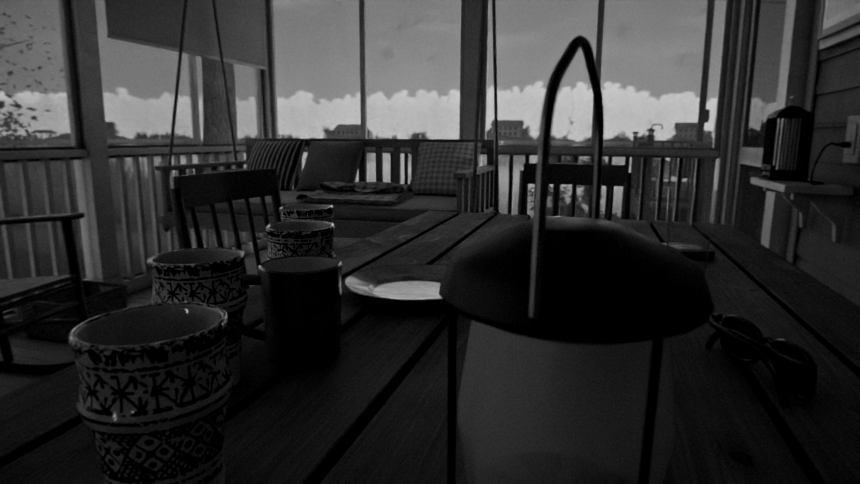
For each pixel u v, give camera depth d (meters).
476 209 3.412
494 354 0.213
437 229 1.358
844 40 2.204
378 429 0.424
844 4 2.162
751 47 3.490
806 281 0.875
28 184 2.768
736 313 0.711
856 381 0.508
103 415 0.269
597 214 0.273
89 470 0.365
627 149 4.015
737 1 3.638
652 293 0.183
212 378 0.294
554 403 0.198
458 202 2.945
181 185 1.256
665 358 0.209
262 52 4.592
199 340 0.281
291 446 0.399
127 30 3.250
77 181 3.138
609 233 0.208
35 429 0.415
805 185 2.122
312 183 3.895
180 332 0.336
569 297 0.182
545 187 0.177
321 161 3.922
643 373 0.200
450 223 1.455
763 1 3.318
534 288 0.181
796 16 2.594
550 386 0.199
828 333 0.637
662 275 0.191
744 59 3.579
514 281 0.191
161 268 0.443
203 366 0.287
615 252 0.198
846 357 0.570
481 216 1.590
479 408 0.219
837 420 0.436
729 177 3.742
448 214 1.627
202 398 0.287
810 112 2.317
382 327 0.653
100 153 3.143
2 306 1.822
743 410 0.454
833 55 2.360
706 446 0.400
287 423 0.431
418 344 0.600
